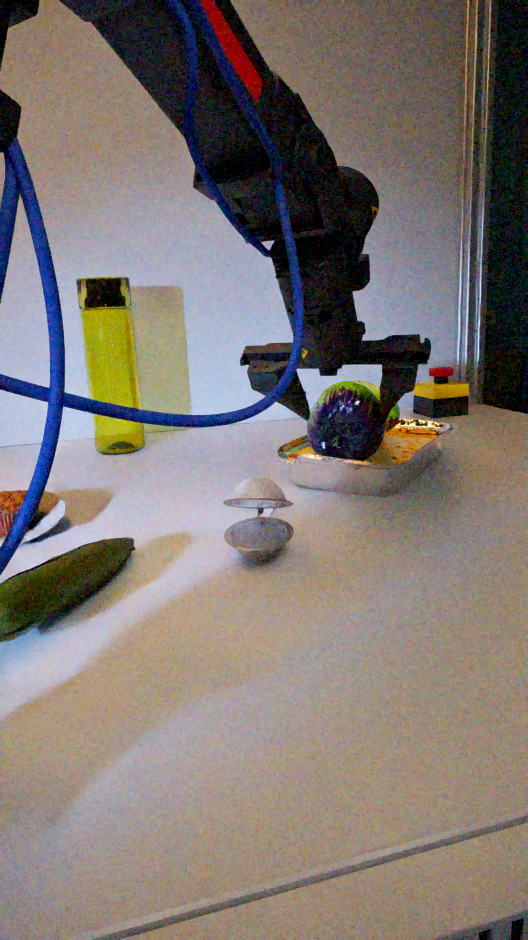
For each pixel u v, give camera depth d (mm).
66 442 998
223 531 555
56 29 882
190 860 223
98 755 279
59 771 270
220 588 441
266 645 363
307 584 440
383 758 268
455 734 280
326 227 434
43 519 593
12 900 211
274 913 205
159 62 329
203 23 288
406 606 401
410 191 1068
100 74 909
